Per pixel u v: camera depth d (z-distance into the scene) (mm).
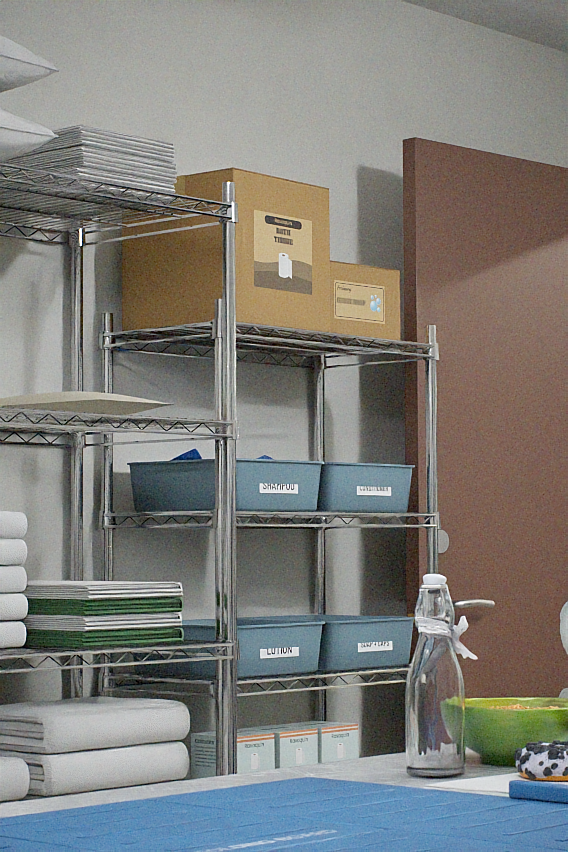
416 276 4421
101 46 4028
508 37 5077
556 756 1924
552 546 4704
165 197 3595
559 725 2046
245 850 1473
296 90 4463
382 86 4690
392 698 4616
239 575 4256
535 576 4655
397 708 4628
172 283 3892
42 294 3882
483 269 4579
